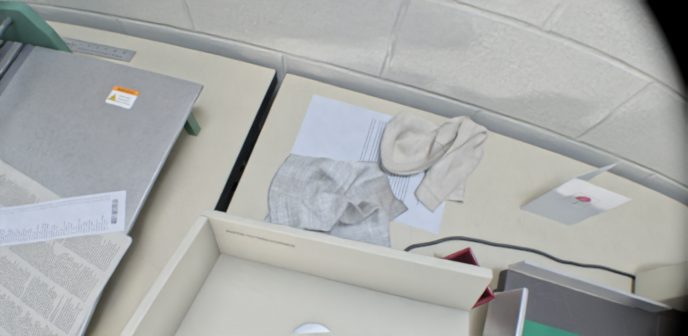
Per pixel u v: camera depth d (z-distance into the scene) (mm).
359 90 710
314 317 388
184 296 379
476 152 632
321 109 669
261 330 378
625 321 469
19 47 577
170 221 592
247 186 615
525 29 457
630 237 590
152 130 515
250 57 720
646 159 585
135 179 488
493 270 570
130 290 553
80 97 535
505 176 627
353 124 659
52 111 527
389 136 617
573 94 527
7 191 479
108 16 719
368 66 638
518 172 631
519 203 610
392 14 515
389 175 625
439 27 508
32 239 455
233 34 668
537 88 546
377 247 364
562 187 498
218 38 692
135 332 302
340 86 718
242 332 376
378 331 375
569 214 561
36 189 481
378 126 658
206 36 697
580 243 586
